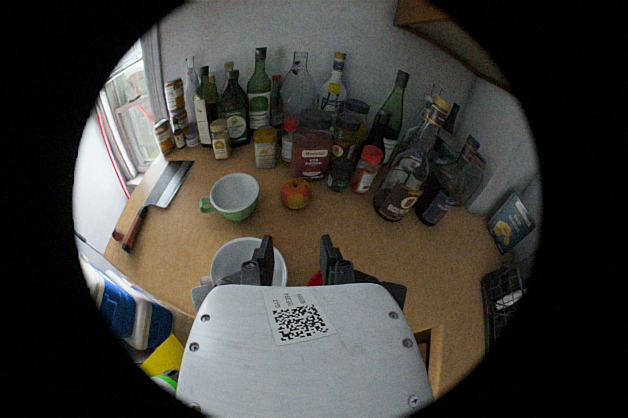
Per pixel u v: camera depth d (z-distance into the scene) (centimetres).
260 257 12.1
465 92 36.1
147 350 43.2
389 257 33.1
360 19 28.1
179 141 45.0
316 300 7.6
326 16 28.9
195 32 28.2
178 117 41.9
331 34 34.2
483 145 35.0
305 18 29.9
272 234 33.8
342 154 42.0
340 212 38.8
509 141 22.3
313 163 38.4
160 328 57.0
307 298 7.7
